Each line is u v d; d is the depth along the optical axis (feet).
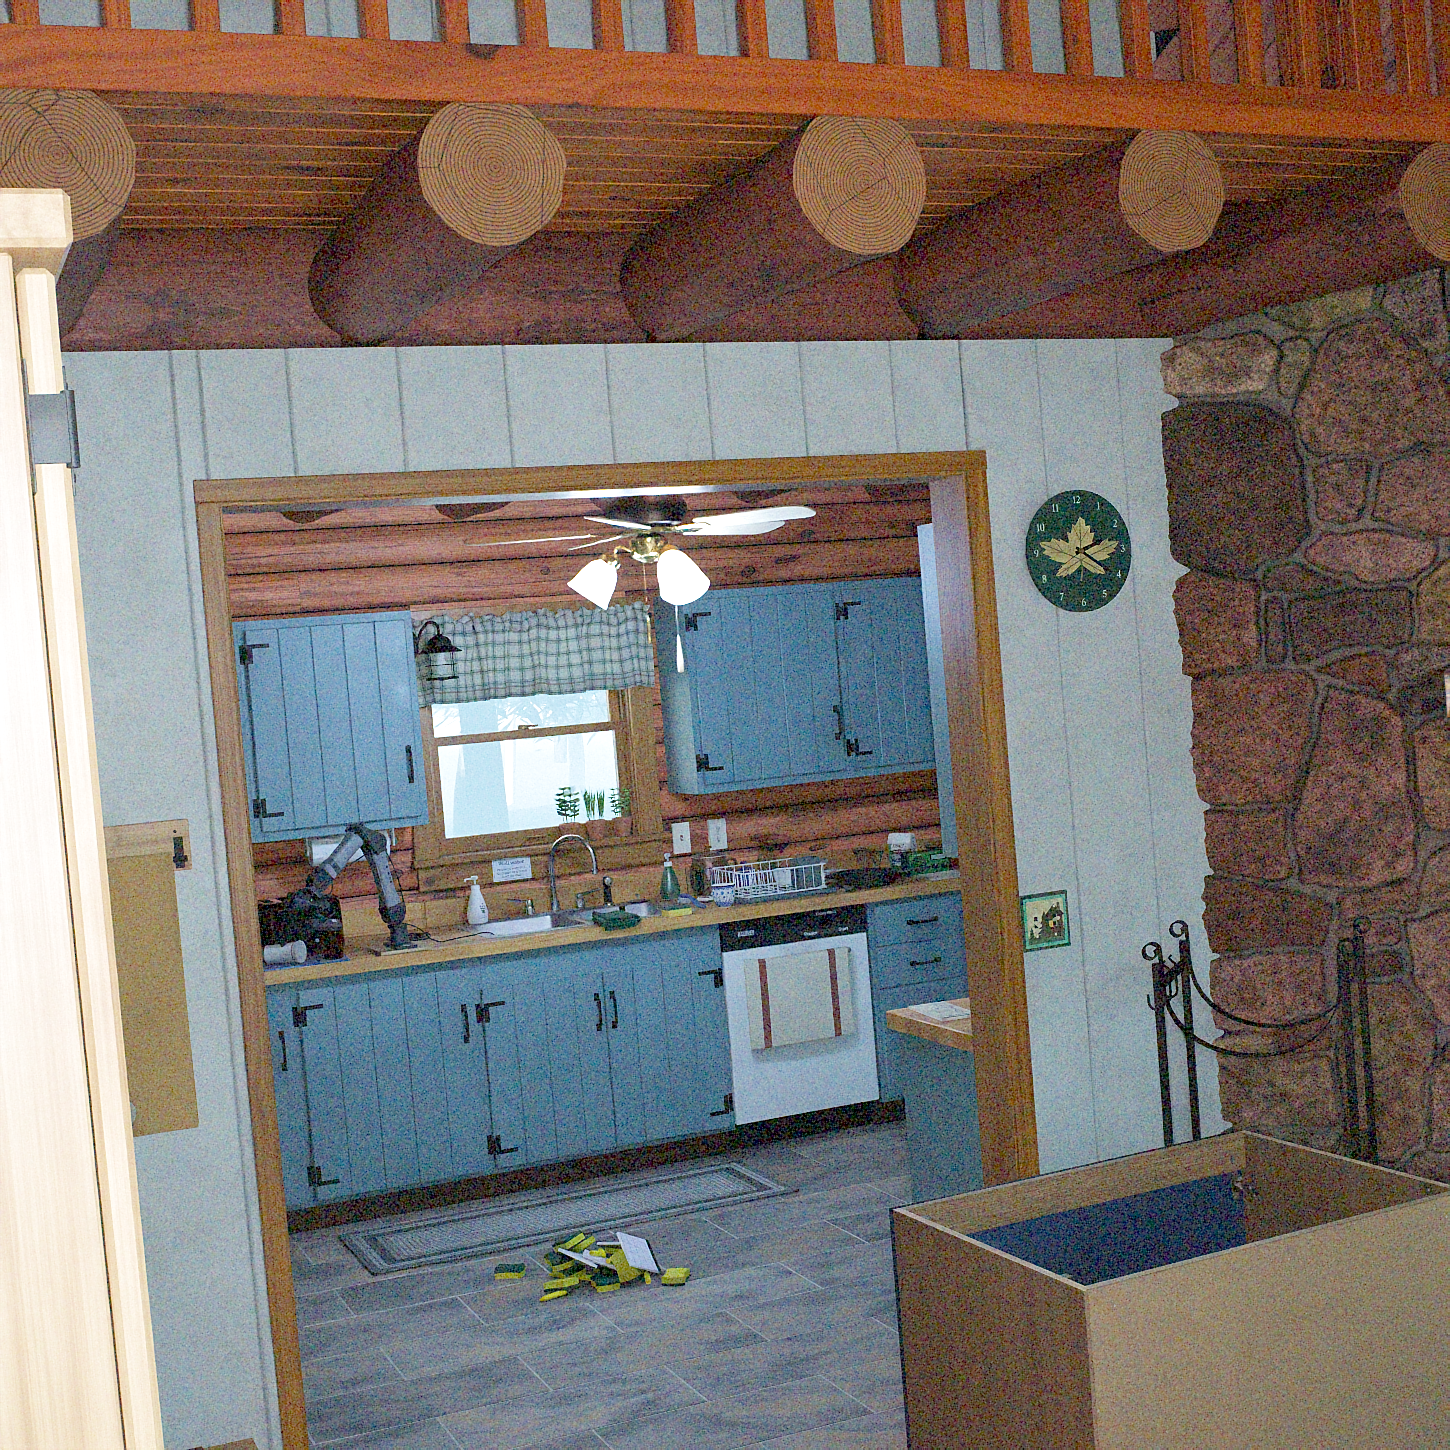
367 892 23.970
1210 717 14.094
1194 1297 10.080
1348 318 13.651
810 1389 15.922
